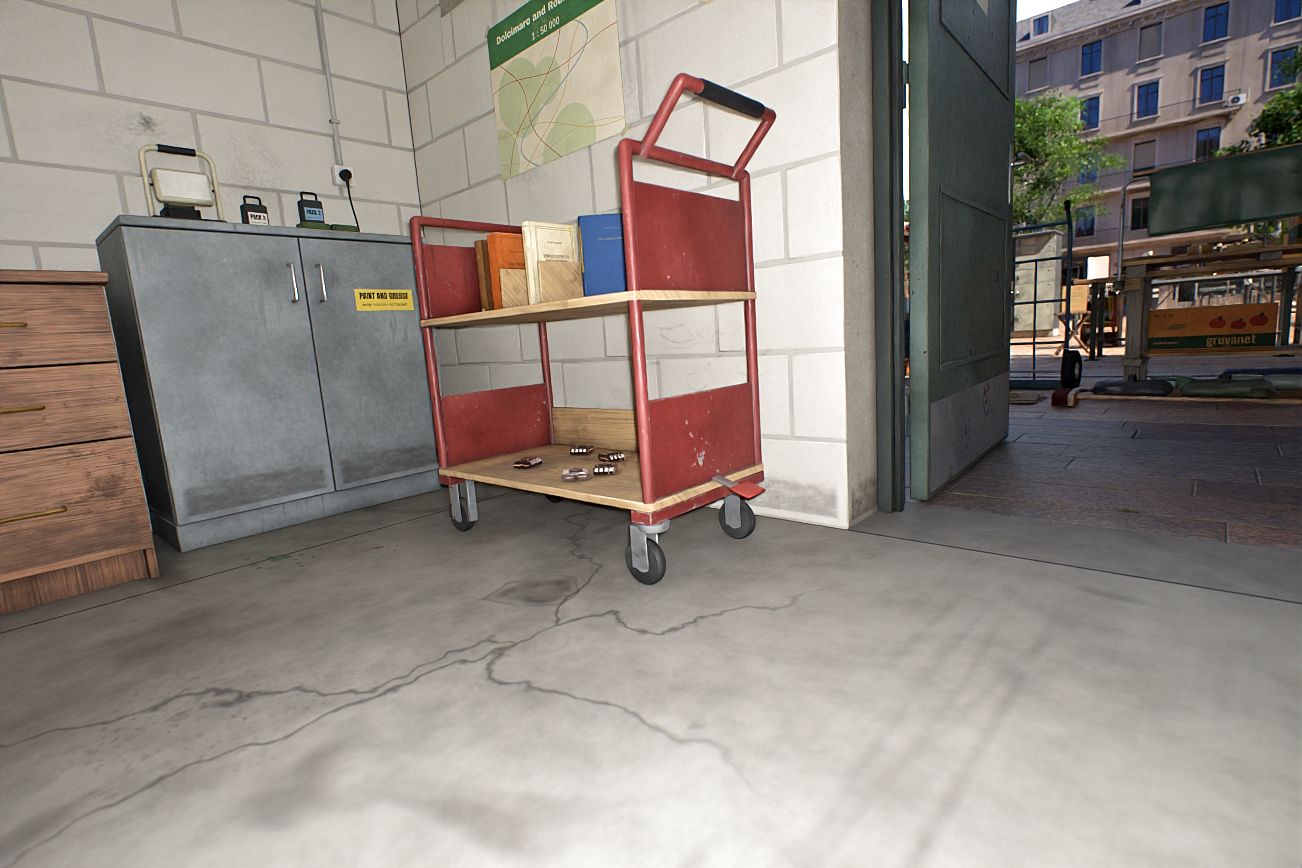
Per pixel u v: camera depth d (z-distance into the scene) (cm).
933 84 159.0
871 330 161.4
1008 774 70.0
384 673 101.9
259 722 90.5
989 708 81.9
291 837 68.1
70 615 136.2
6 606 139.9
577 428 194.7
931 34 156.0
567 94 196.9
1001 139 219.0
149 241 166.1
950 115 171.4
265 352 187.8
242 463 184.8
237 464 183.9
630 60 178.7
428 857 64.2
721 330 172.6
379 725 87.7
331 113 235.4
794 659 97.4
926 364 166.9
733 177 137.6
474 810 70.2
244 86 215.7
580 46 190.0
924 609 111.0
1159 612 104.1
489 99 223.4
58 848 68.9
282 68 224.0
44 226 180.9
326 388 201.2
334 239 202.4
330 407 202.4
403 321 219.0
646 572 129.5
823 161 145.8
